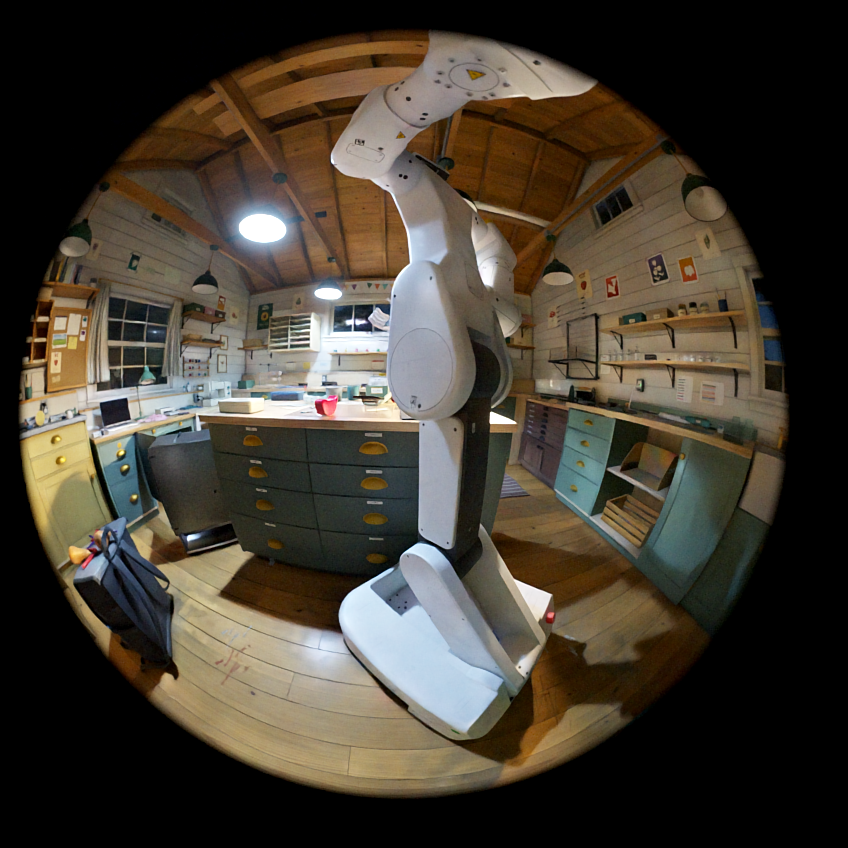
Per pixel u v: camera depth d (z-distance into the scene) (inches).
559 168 40.47
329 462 30.23
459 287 12.36
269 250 86.72
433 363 11.71
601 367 63.72
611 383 59.01
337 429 27.87
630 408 48.56
